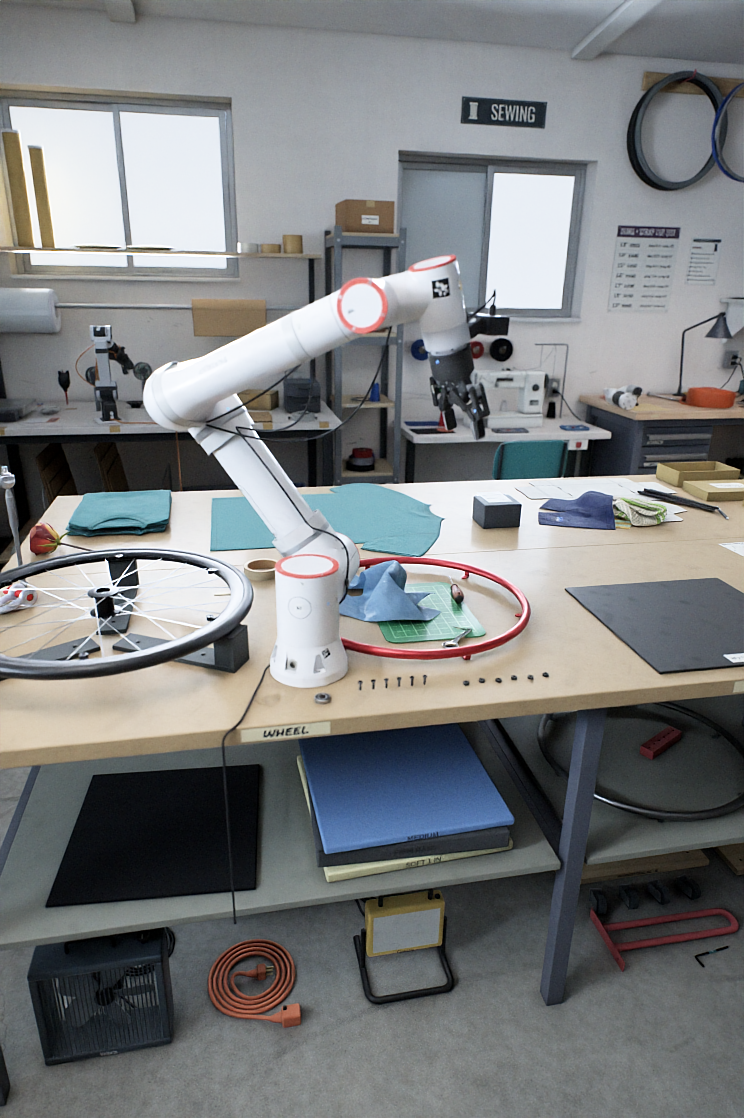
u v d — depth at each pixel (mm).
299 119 3866
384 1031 1609
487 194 4315
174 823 1604
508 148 4120
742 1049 1584
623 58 4072
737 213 4513
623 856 1553
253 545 2021
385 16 3612
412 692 1316
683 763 1850
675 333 4712
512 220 4403
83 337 4033
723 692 1385
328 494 2523
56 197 3926
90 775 1767
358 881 1468
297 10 3547
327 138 3924
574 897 1561
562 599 1718
